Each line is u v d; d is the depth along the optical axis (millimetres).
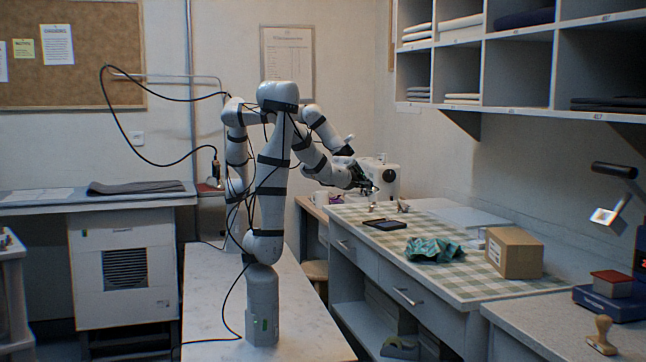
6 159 2925
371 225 2091
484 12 1619
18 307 2005
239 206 2402
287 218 3447
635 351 1098
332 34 3332
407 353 2027
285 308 1805
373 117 3501
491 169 2296
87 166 3051
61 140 2989
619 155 1651
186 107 3154
